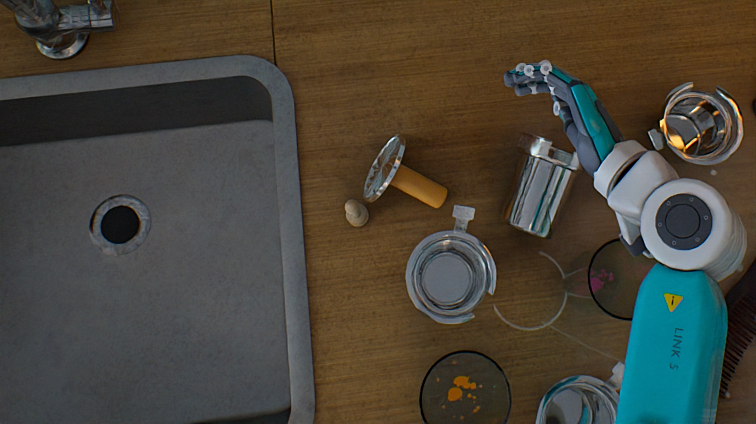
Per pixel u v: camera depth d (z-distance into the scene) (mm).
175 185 1067
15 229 1041
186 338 1019
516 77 670
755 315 888
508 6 964
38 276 1028
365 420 838
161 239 1048
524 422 846
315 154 906
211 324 1025
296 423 832
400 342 860
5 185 1055
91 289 1028
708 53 963
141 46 927
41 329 1012
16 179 1057
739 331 882
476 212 900
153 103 977
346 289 871
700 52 963
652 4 975
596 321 877
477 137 921
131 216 1053
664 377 540
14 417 985
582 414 850
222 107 1026
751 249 906
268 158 1082
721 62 961
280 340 1024
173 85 926
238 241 1053
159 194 1062
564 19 964
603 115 641
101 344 1011
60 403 992
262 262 1048
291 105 917
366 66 936
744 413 861
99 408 993
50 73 913
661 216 574
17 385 994
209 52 930
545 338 869
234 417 997
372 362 853
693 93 876
